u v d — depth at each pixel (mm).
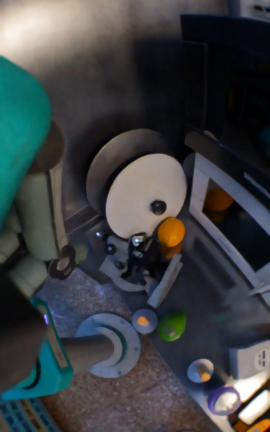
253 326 387
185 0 209
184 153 686
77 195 549
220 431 600
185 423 703
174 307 462
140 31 265
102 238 548
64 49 234
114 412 815
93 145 456
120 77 347
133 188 431
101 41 254
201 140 310
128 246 499
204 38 150
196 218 562
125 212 459
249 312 411
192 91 245
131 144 424
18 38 164
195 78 220
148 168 425
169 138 585
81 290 1339
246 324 396
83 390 924
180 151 664
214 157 308
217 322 418
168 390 874
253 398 271
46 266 58
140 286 444
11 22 127
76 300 1302
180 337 417
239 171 273
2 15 103
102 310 1240
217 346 384
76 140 417
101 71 314
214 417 269
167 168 451
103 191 474
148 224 519
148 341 1084
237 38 116
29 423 520
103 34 242
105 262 512
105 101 379
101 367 981
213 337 399
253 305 418
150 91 415
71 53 248
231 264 492
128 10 209
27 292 53
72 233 657
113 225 474
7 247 61
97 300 1283
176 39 311
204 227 544
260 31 86
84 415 803
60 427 725
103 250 582
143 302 482
